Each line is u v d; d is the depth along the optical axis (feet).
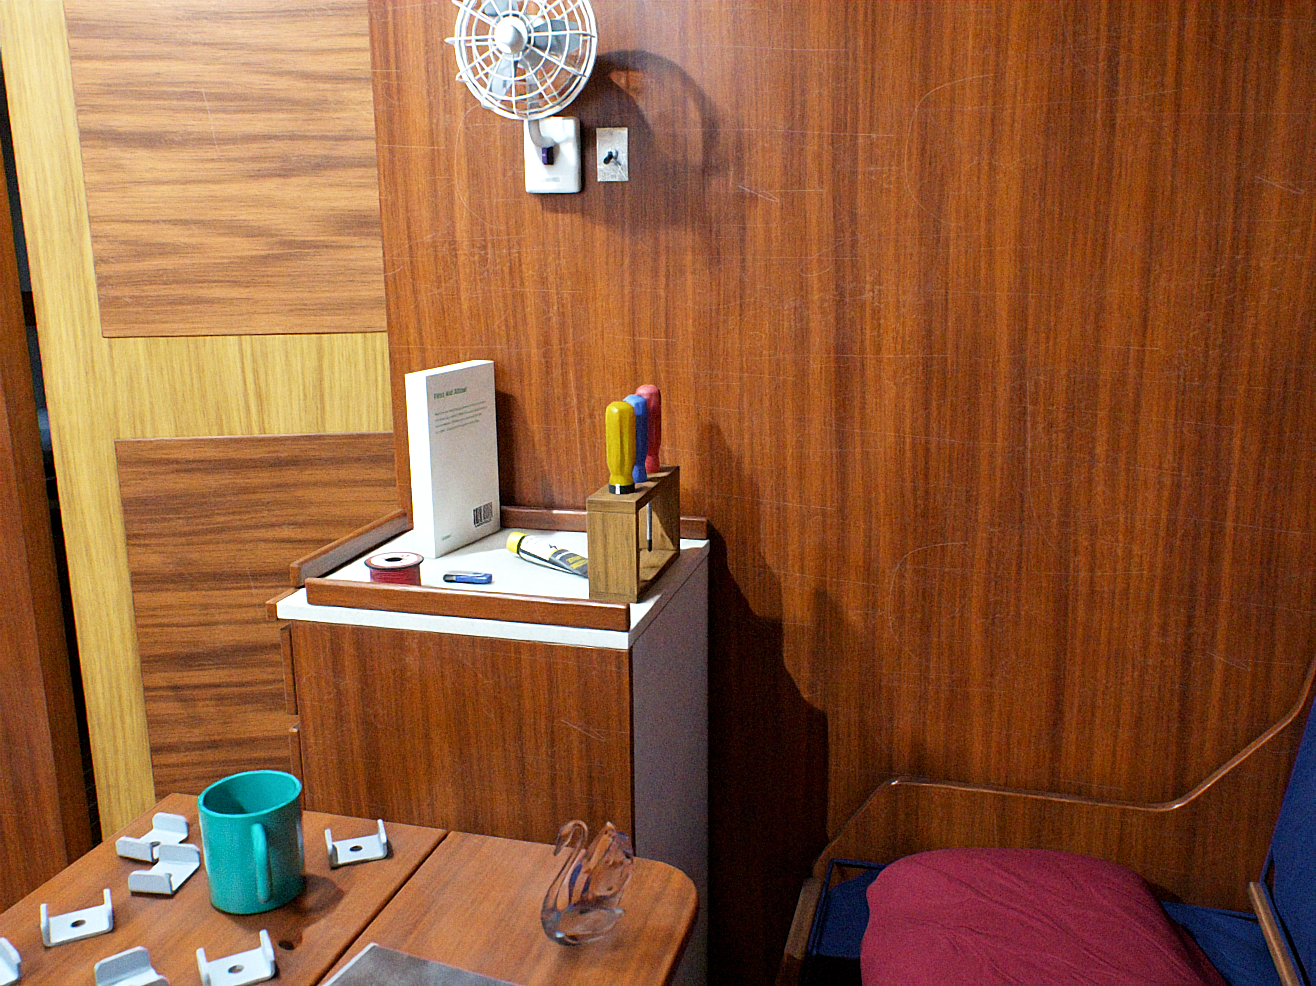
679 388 5.009
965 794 4.971
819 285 4.757
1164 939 4.015
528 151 4.883
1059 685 4.854
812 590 5.049
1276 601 4.557
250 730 6.687
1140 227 4.395
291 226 6.103
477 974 2.882
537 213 5.006
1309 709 4.525
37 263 6.020
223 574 6.471
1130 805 4.808
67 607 9.760
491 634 4.110
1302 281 4.292
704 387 4.979
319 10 5.889
